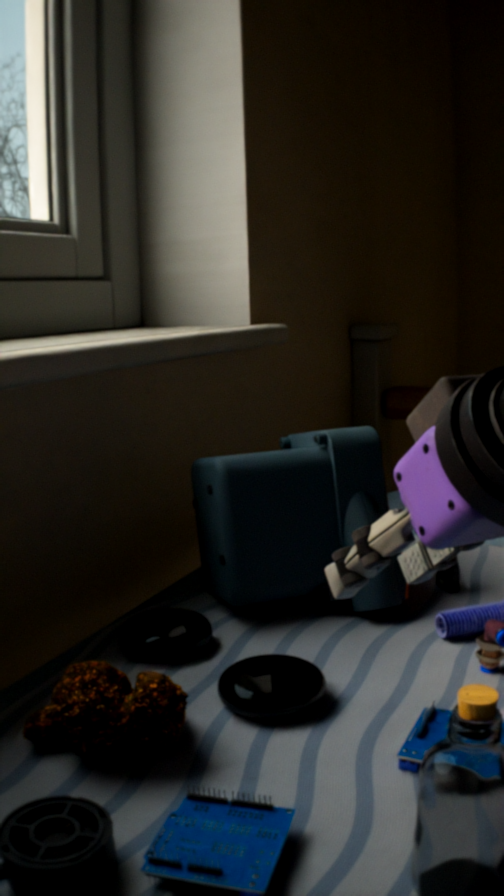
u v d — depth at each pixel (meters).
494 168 1.926
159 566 0.754
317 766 0.383
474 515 0.278
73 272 0.847
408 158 1.517
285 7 0.938
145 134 0.912
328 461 0.577
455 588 0.610
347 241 1.198
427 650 0.512
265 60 0.895
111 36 0.852
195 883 0.288
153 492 0.737
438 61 1.757
